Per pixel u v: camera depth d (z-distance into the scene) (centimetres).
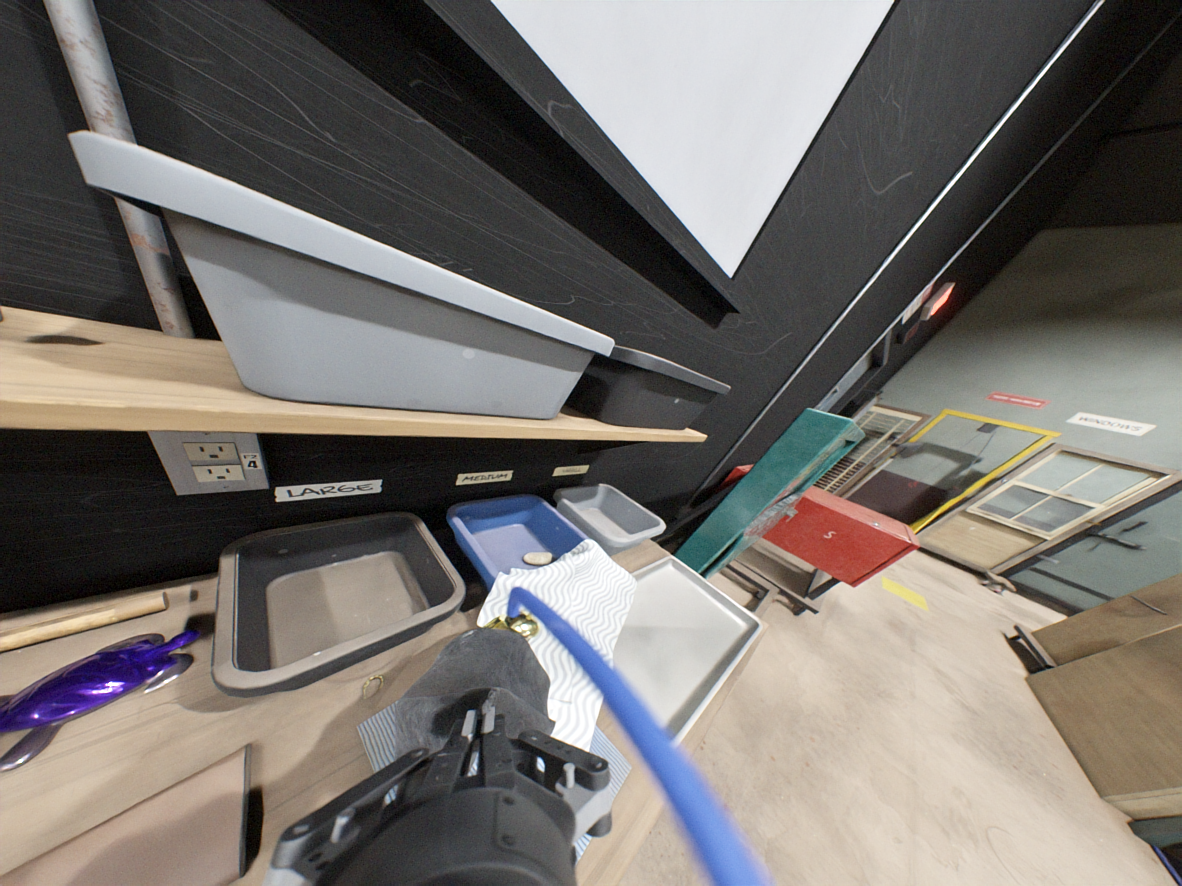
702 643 53.0
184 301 26.4
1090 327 290.0
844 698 127.7
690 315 69.9
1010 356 323.8
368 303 18.4
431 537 47.0
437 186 31.7
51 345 18.4
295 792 25.6
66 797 22.4
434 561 44.0
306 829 10.4
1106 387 287.6
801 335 117.2
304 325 17.5
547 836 8.6
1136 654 146.2
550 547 65.5
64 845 20.3
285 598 40.3
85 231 22.4
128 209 21.8
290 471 41.6
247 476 35.5
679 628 54.8
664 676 45.0
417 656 38.3
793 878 73.2
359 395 22.1
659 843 72.5
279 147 24.8
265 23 21.3
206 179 11.9
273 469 40.2
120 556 36.7
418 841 7.7
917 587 258.4
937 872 81.9
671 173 42.7
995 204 153.3
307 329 17.7
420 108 27.7
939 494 370.4
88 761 24.2
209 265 14.5
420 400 25.1
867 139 65.6
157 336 25.7
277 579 42.3
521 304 22.7
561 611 46.7
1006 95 88.0
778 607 175.6
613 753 34.1
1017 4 65.2
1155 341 269.1
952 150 90.8
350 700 32.3
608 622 51.5
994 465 339.0
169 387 17.5
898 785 100.4
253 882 21.3
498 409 30.5
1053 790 114.4
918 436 348.7
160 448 29.6
